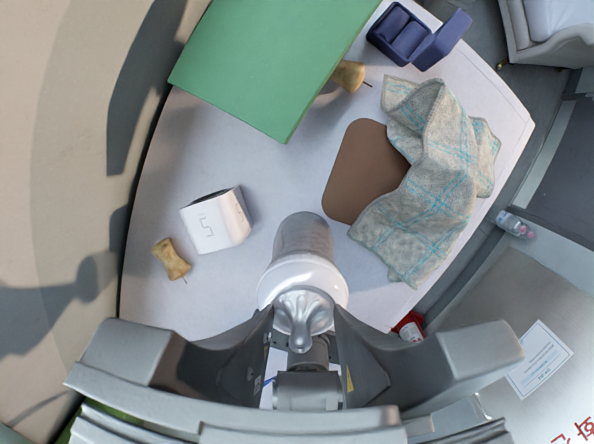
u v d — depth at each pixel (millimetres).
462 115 171
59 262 170
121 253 306
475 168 162
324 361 270
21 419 108
